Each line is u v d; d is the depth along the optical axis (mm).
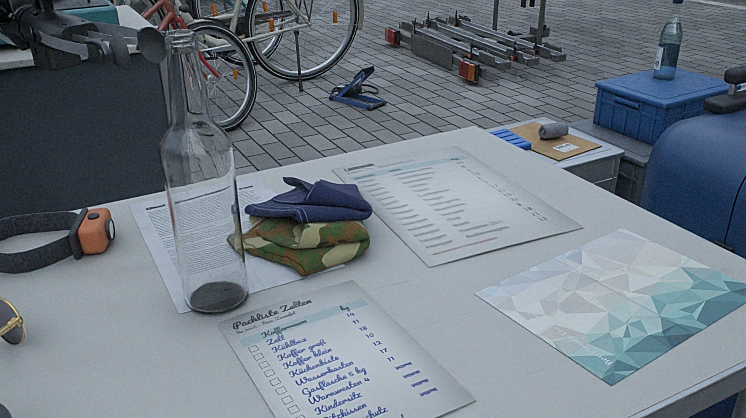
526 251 754
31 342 622
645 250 749
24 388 566
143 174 1389
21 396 557
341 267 730
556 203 860
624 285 687
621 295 671
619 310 649
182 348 610
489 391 553
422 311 655
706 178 861
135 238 797
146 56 758
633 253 744
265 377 570
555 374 570
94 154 1326
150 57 759
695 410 561
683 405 547
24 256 722
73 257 760
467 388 556
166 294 689
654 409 532
